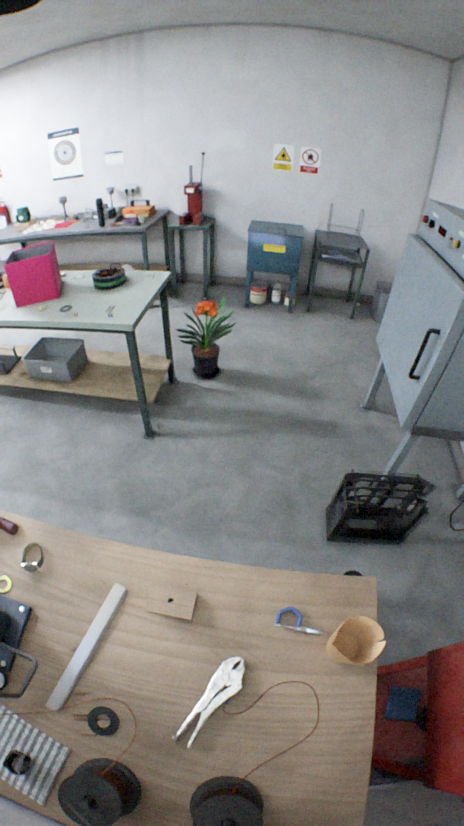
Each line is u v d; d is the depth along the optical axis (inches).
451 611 56.50
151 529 70.45
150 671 24.61
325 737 20.47
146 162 114.59
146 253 118.12
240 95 91.57
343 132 96.19
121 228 109.91
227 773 18.39
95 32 66.75
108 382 89.63
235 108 95.63
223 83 88.55
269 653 26.18
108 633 26.70
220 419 93.29
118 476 79.43
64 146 109.18
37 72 82.42
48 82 86.63
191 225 120.45
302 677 24.53
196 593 29.13
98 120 101.14
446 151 85.27
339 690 23.47
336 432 91.16
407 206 111.54
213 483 79.21
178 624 27.87
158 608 27.79
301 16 58.85
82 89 90.52
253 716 22.12
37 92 89.51
